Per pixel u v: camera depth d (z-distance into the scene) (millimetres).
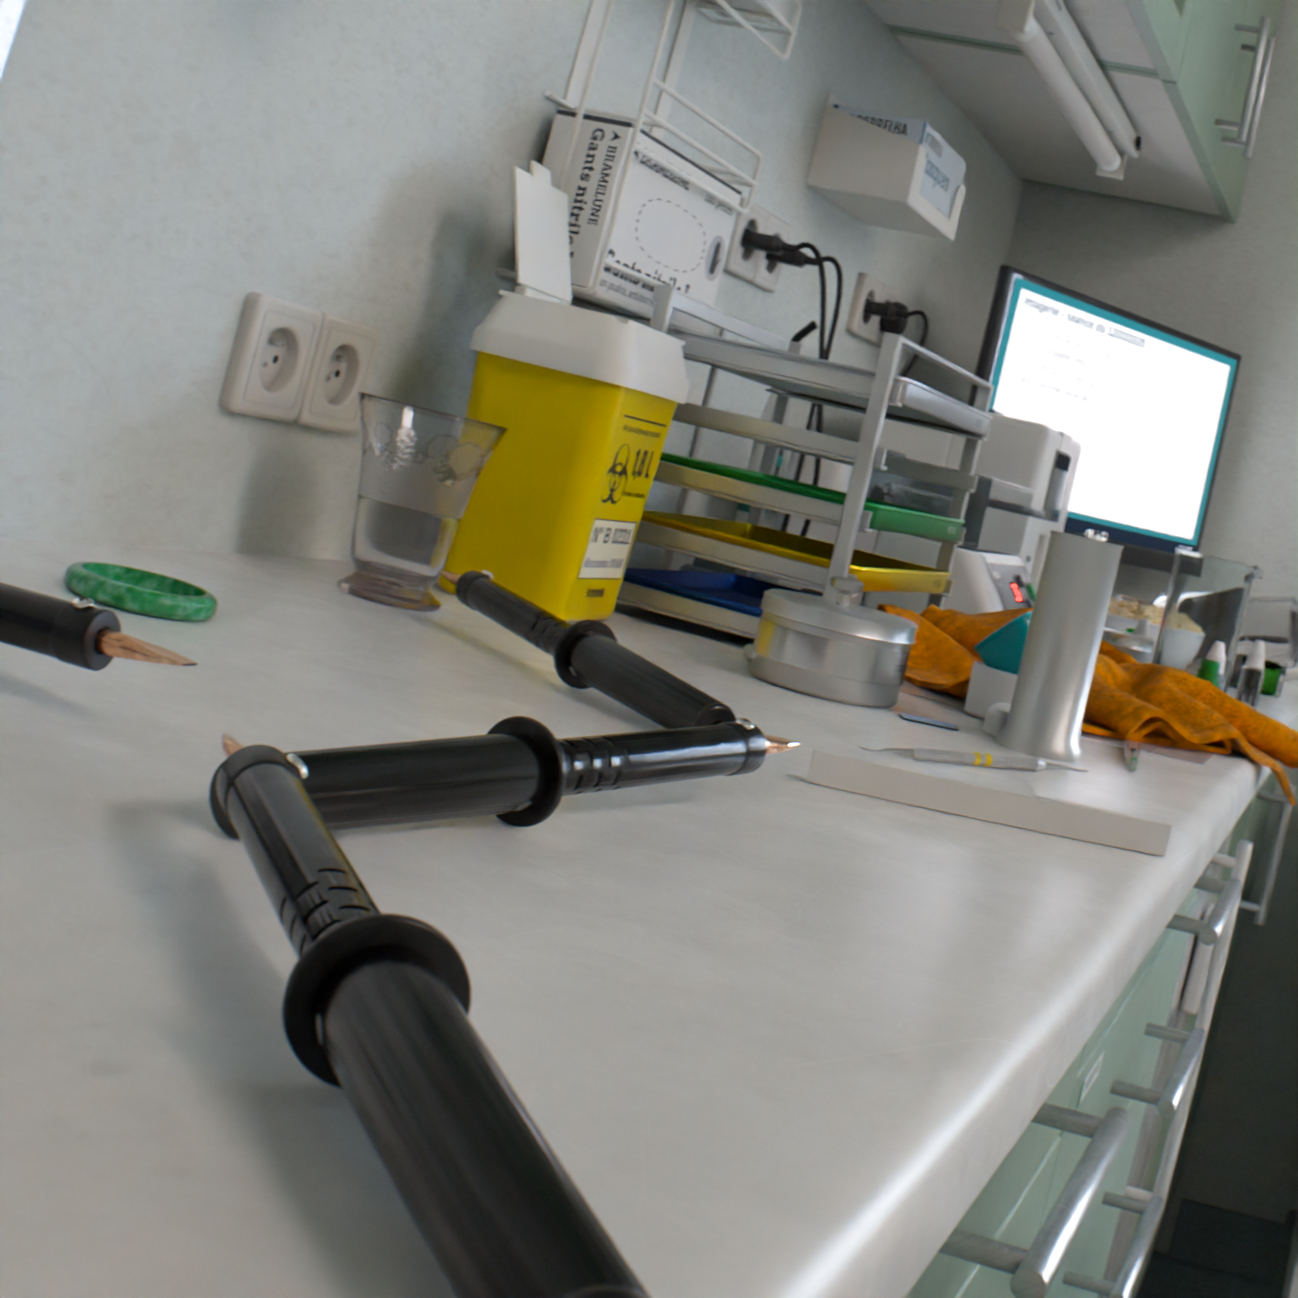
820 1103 378
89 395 916
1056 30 1810
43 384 880
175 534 1006
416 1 1154
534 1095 341
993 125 2470
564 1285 222
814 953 504
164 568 922
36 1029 302
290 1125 295
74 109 869
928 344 2488
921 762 928
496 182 1299
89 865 405
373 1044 288
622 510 1211
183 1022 327
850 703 1101
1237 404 2710
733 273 1752
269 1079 312
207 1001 342
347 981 308
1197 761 1196
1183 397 2581
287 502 1112
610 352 1157
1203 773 1144
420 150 1193
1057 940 588
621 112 1473
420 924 324
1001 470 1992
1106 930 630
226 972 362
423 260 1222
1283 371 2706
